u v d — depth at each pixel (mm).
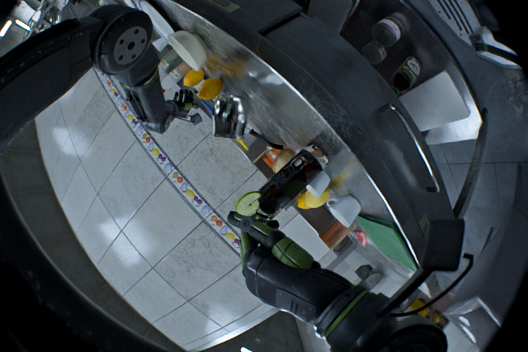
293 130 386
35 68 57
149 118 364
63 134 809
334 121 244
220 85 507
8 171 621
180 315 818
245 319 813
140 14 129
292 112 316
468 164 567
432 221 60
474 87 302
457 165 671
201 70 590
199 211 804
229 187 800
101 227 814
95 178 809
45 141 813
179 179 802
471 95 281
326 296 120
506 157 231
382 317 81
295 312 136
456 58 313
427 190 269
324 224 771
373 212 320
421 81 500
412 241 246
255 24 272
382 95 271
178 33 302
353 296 110
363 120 273
